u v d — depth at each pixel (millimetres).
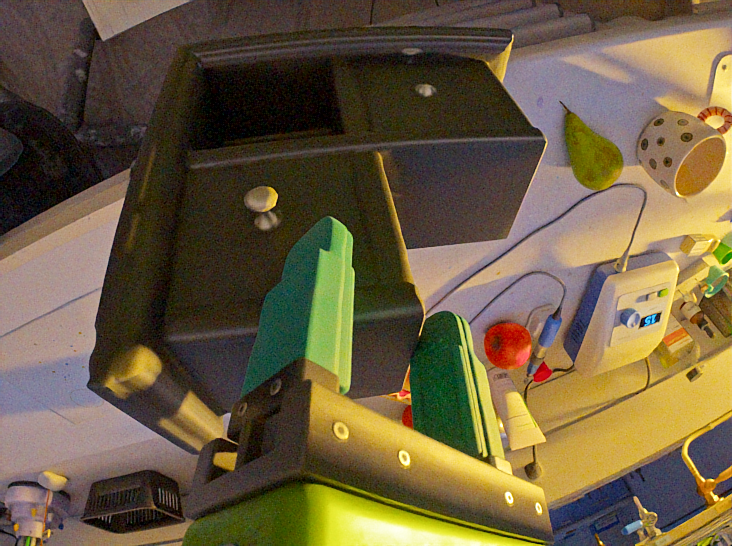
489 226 274
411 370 180
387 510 73
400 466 83
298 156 203
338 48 253
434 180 231
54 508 699
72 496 767
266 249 171
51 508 693
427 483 86
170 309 149
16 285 382
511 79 370
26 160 570
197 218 179
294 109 284
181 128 197
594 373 653
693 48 375
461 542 80
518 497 109
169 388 145
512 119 231
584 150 402
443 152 215
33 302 403
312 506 63
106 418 578
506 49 268
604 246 573
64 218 369
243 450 84
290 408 79
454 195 244
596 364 627
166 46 951
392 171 221
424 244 279
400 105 235
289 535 58
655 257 595
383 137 210
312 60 255
